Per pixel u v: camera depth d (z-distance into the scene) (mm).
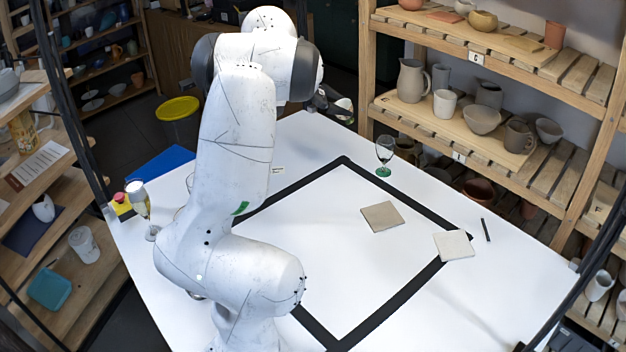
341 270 949
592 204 872
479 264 923
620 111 665
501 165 1073
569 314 1005
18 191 1062
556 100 1153
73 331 1323
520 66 864
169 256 528
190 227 509
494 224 1033
